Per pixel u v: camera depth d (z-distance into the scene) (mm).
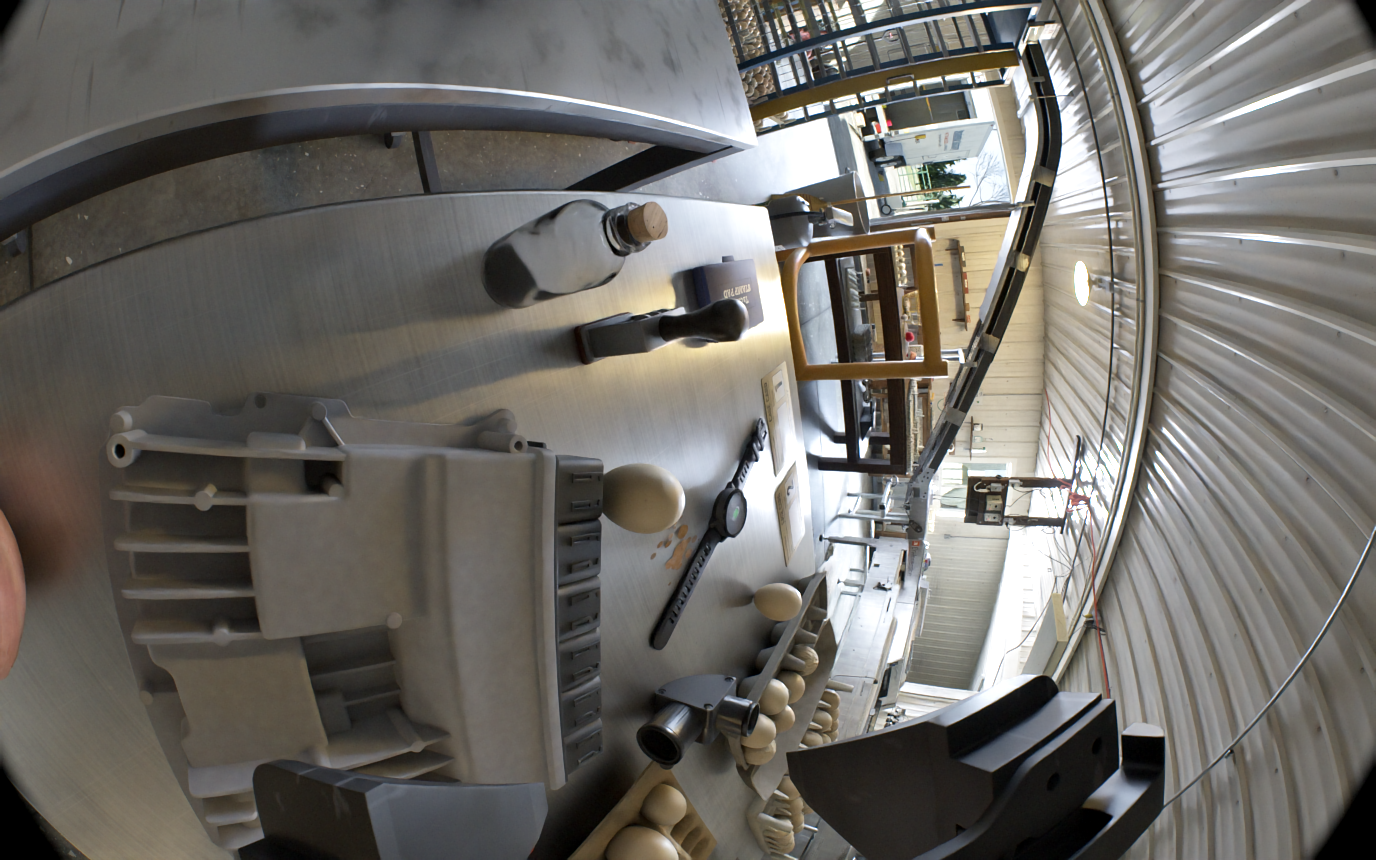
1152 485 1469
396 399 157
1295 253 348
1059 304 3261
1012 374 4368
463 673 134
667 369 320
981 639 5633
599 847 197
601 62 216
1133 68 947
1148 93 920
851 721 1817
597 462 205
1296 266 356
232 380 98
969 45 3182
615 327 229
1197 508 994
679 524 330
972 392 3010
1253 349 639
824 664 600
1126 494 1725
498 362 201
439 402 174
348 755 93
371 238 143
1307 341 352
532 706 159
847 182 2592
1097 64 1252
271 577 85
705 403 364
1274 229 419
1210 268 859
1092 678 1682
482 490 151
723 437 390
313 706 93
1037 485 3044
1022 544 4455
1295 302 385
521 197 208
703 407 361
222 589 72
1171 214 1079
